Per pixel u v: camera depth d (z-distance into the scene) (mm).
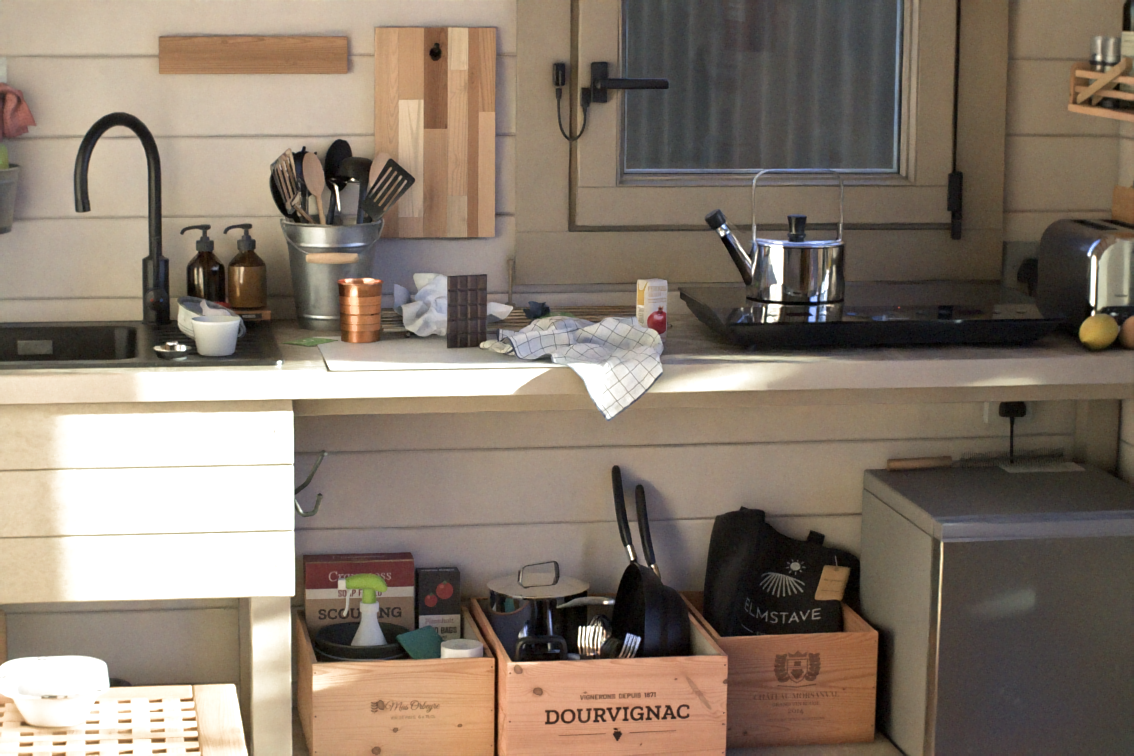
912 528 4452
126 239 4563
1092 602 4355
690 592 4810
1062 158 4830
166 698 3692
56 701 3511
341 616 4654
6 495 4048
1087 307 4436
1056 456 4778
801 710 4531
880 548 4641
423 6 4586
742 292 4549
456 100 4594
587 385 4124
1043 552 4325
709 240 4721
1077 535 4331
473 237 4667
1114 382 4298
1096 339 4336
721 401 4325
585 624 4644
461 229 4633
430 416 4706
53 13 4479
